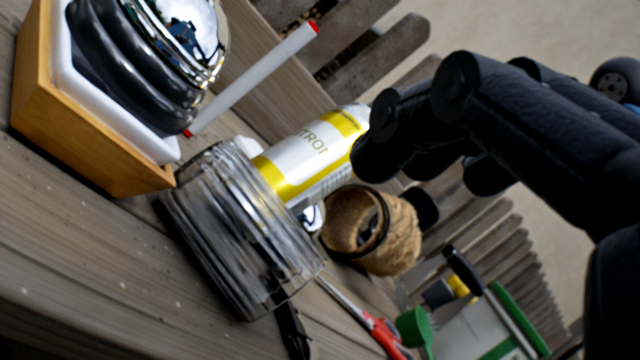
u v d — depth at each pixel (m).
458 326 0.687
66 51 0.249
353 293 0.625
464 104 0.106
